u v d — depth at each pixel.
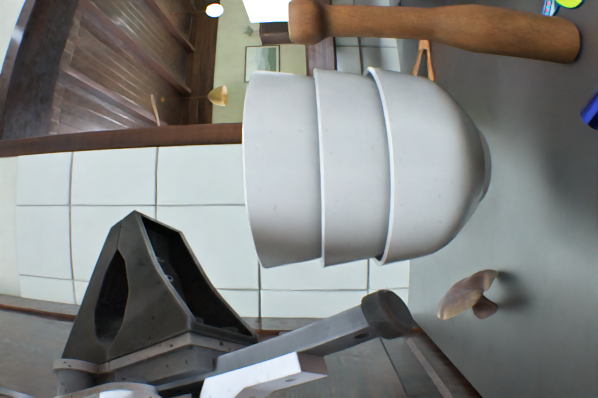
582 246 0.167
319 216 0.199
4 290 0.644
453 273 0.380
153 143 0.620
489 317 0.280
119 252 0.156
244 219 0.607
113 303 0.147
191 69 7.021
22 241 0.638
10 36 0.673
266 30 6.489
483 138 0.224
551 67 0.183
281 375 0.082
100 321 0.137
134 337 0.112
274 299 0.598
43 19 0.712
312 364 0.085
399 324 0.075
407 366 0.377
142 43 5.043
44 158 0.641
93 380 0.118
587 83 0.152
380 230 0.202
